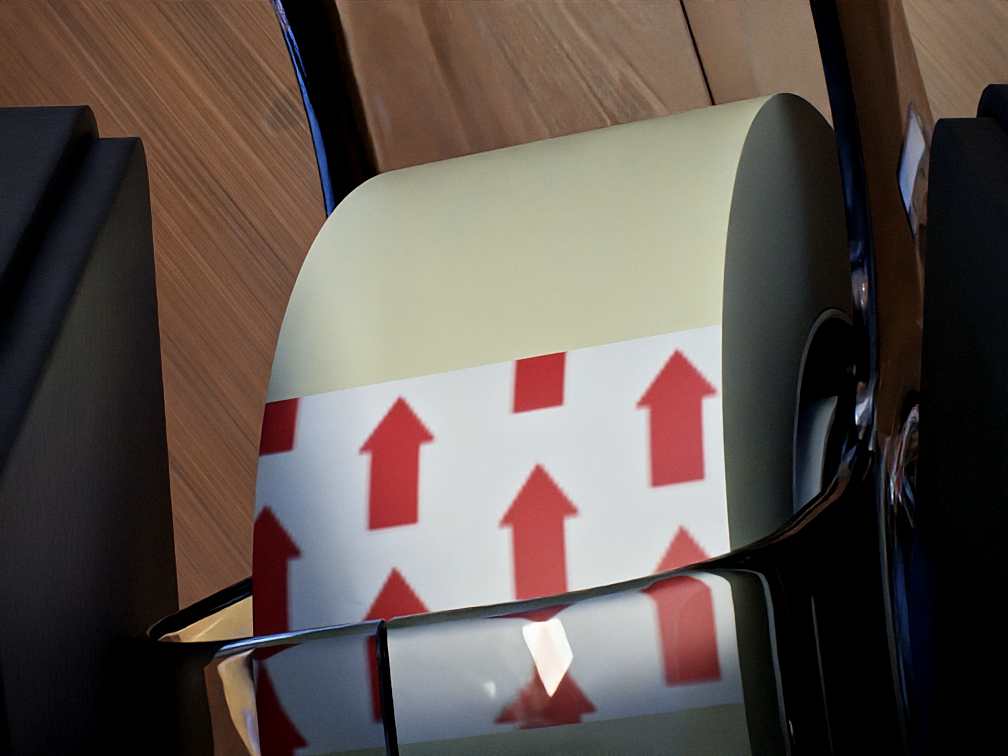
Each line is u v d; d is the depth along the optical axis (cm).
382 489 9.9
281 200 33.4
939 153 10.1
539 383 9.8
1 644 7.0
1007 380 8.8
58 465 8.0
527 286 10.2
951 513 10.0
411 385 10.1
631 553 9.3
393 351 10.2
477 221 10.7
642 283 10.0
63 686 8.0
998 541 9.1
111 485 9.1
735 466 9.5
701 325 9.7
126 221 9.7
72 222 9.1
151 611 10.1
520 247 10.4
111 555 9.1
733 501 9.4
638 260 10.1
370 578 9.7
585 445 9.6
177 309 33.7
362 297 10.5
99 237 9.0
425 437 9.9
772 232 10.8
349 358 10.3
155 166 33.9
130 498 9.6
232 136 33.6
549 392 9.8
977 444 9.4
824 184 12.0
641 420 9.6
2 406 7.5
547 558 9.5
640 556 9.3
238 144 33.6
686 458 9.4
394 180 11.6
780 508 10.0
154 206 33.9
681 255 10.0
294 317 10.6
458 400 9.9
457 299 10.3
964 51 30.9
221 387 33.4
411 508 9.8
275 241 33.4
